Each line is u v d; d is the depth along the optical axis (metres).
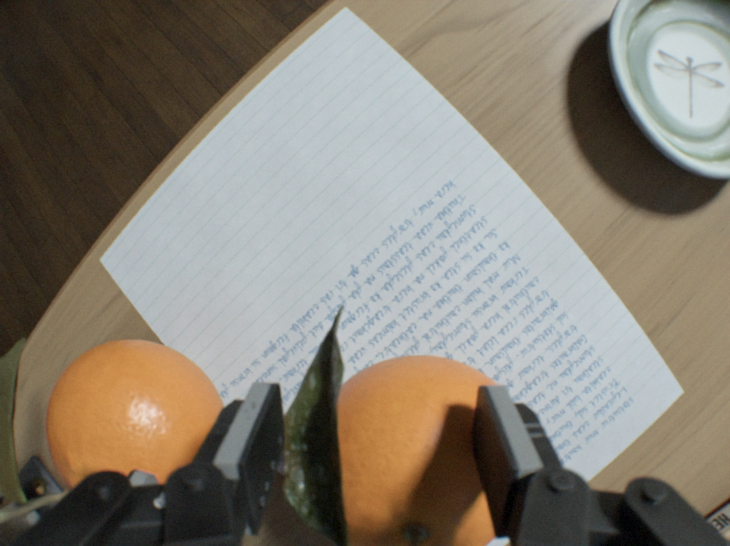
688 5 0.152
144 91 1.096
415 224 0.184
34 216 1.162
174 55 1.080
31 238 1.169
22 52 1.132
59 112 1.130
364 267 0.187
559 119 0.174
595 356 0.180
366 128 0.183
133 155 1.112
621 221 0.175
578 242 0.178
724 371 0.174
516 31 0.173
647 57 0.159
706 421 0.176
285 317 0.192
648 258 0.175
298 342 0.192
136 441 0.133
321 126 0.184
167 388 0.147
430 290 0.185
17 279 1.186
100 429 0.130
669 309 0.175
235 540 0.063
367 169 0.184
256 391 0.112
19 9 1.123
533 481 0.077
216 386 0.198
